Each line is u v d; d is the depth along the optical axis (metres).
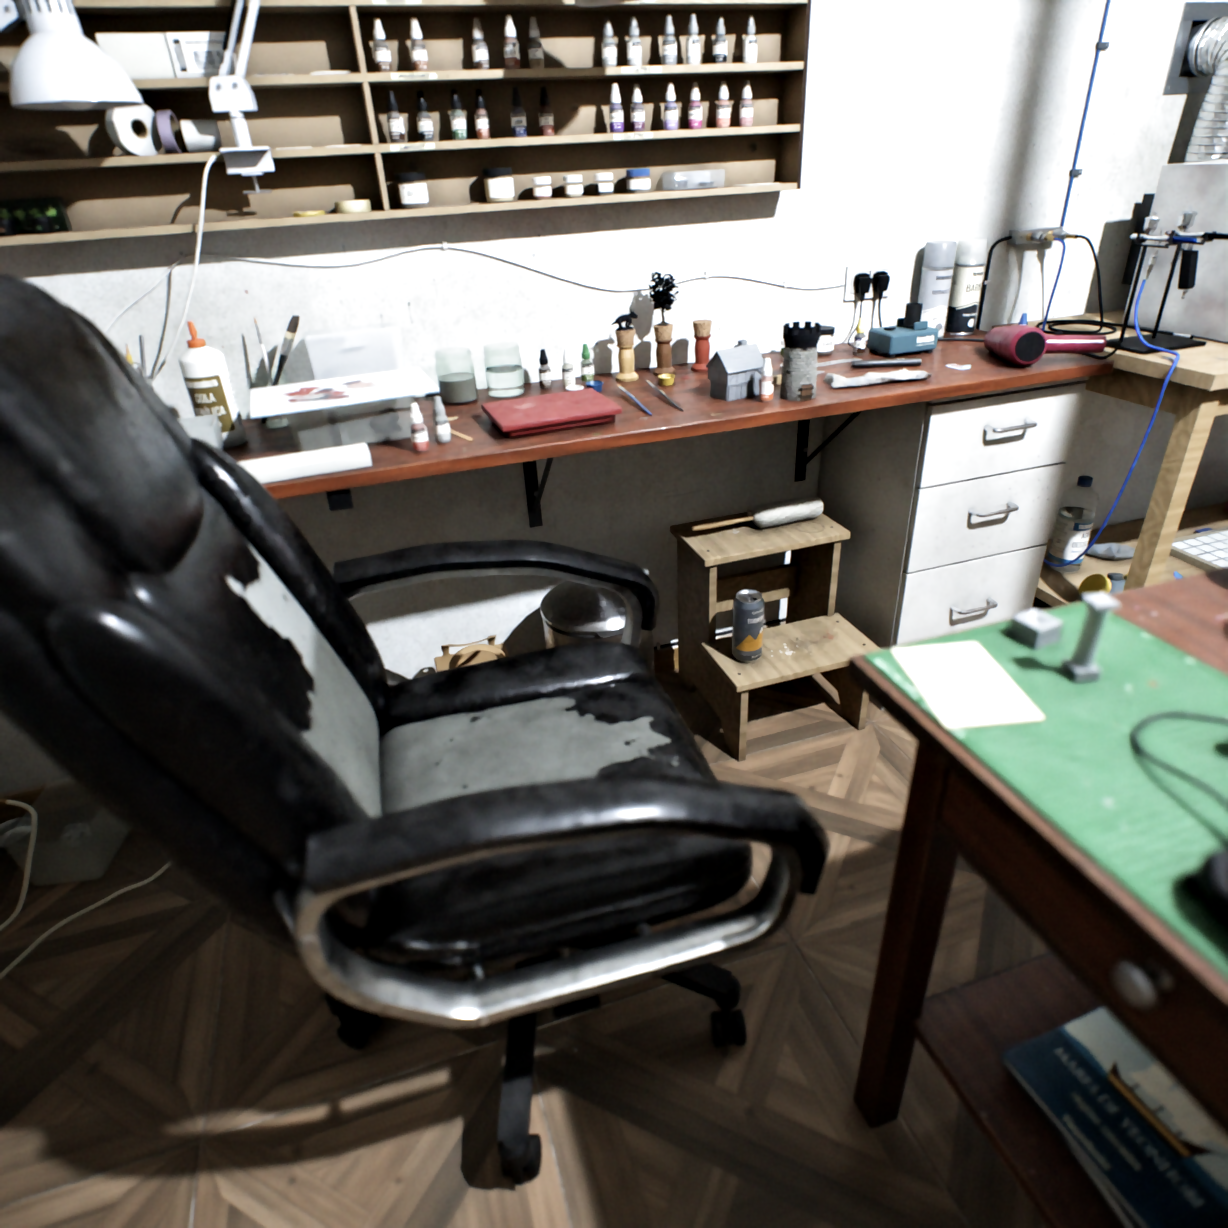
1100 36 1.700
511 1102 1.051
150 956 1.417
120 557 0.726
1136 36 1.732
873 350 1.742
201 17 1.239
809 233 1.706
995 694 0.739
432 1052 1.237
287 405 1.249
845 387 1.504
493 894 0.892
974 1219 1.010
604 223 1.567
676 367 1.716
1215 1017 0.486
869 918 1.412
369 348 1.538
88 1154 1.131
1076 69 1.724
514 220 1.514
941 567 1.749
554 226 1.541
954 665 0.783
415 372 1.410
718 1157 1.087
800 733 1.869
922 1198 1.033
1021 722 0.705
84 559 0.664
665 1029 1.250
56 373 0.720
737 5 1.414
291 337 1.397
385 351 1.550
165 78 1.203
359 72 1.303
